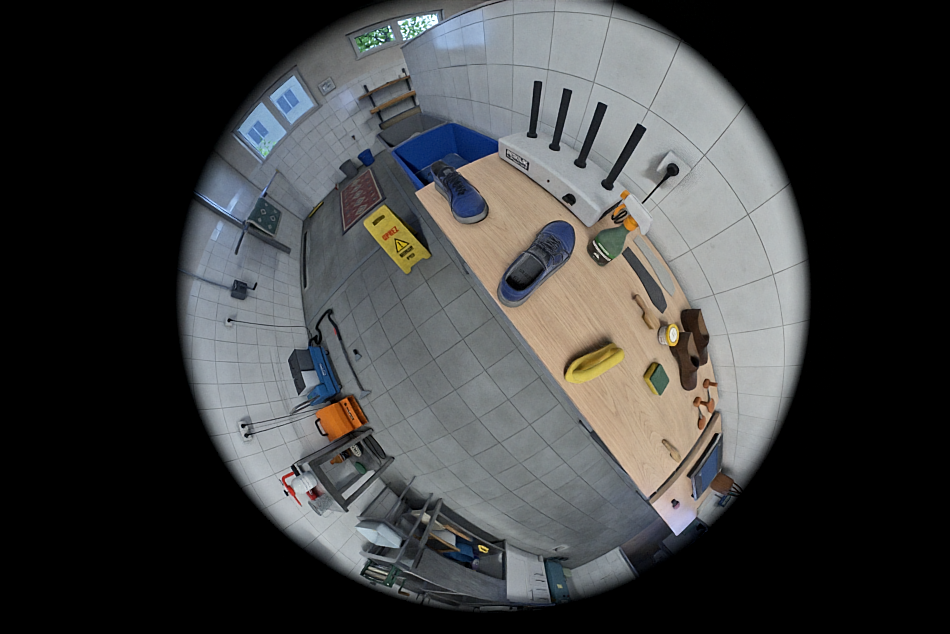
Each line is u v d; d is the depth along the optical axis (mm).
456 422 1096
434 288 1366
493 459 995
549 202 492
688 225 278
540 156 426
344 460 680
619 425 315
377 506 549
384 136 1063
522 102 442
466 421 1097
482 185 521
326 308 1380
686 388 294
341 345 1240
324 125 925
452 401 1142
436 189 517
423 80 613
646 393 330
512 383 1162
